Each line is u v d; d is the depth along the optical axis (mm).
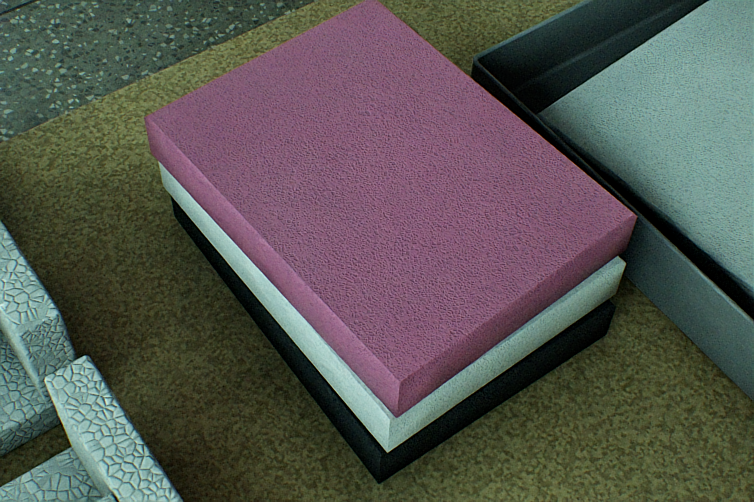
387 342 488
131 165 662
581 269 533
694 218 615
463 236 526
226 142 555
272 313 562
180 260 622
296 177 544
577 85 708
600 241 527
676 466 556
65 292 606
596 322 576
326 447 556
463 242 524
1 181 651
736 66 688
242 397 571
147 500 446
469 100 578
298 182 542
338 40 602
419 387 492
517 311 512
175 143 553
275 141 557
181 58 1001
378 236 524
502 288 509
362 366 498
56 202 643
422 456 555
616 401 577
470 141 561
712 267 613
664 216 617
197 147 552
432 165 552
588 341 589
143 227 634
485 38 737
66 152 666
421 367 482
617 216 535
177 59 1000
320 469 549
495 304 503
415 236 525
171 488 449
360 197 538
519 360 552
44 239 627
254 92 576
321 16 745
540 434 564
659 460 557
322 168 548
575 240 526
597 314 573
